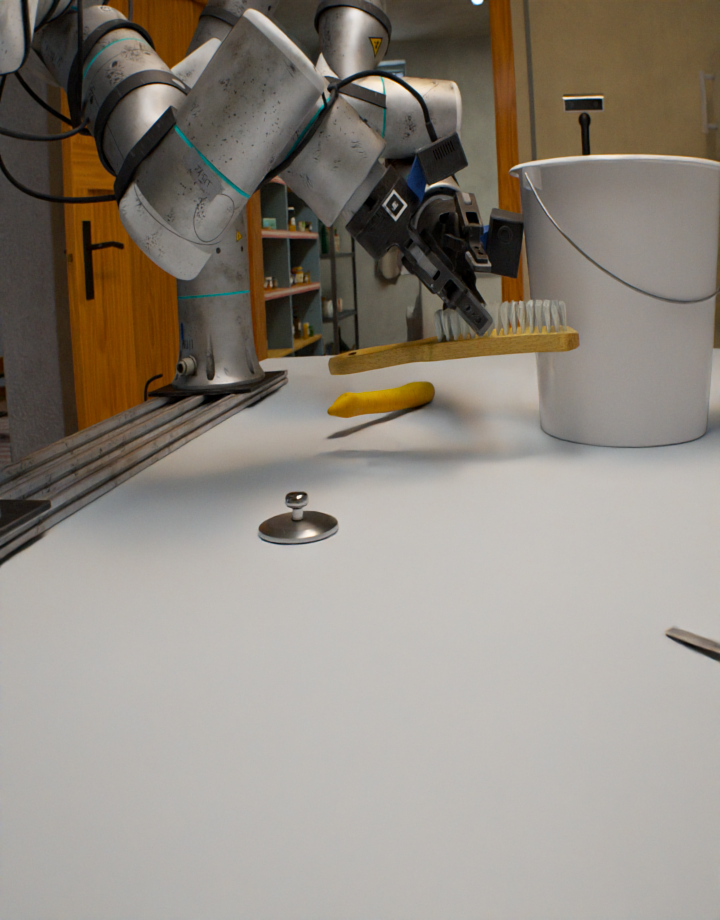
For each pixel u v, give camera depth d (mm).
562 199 859
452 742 369
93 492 804
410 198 826
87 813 324
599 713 380
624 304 845
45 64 900
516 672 428
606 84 2951
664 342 849
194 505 771
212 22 1155
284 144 738
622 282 829
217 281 1276
